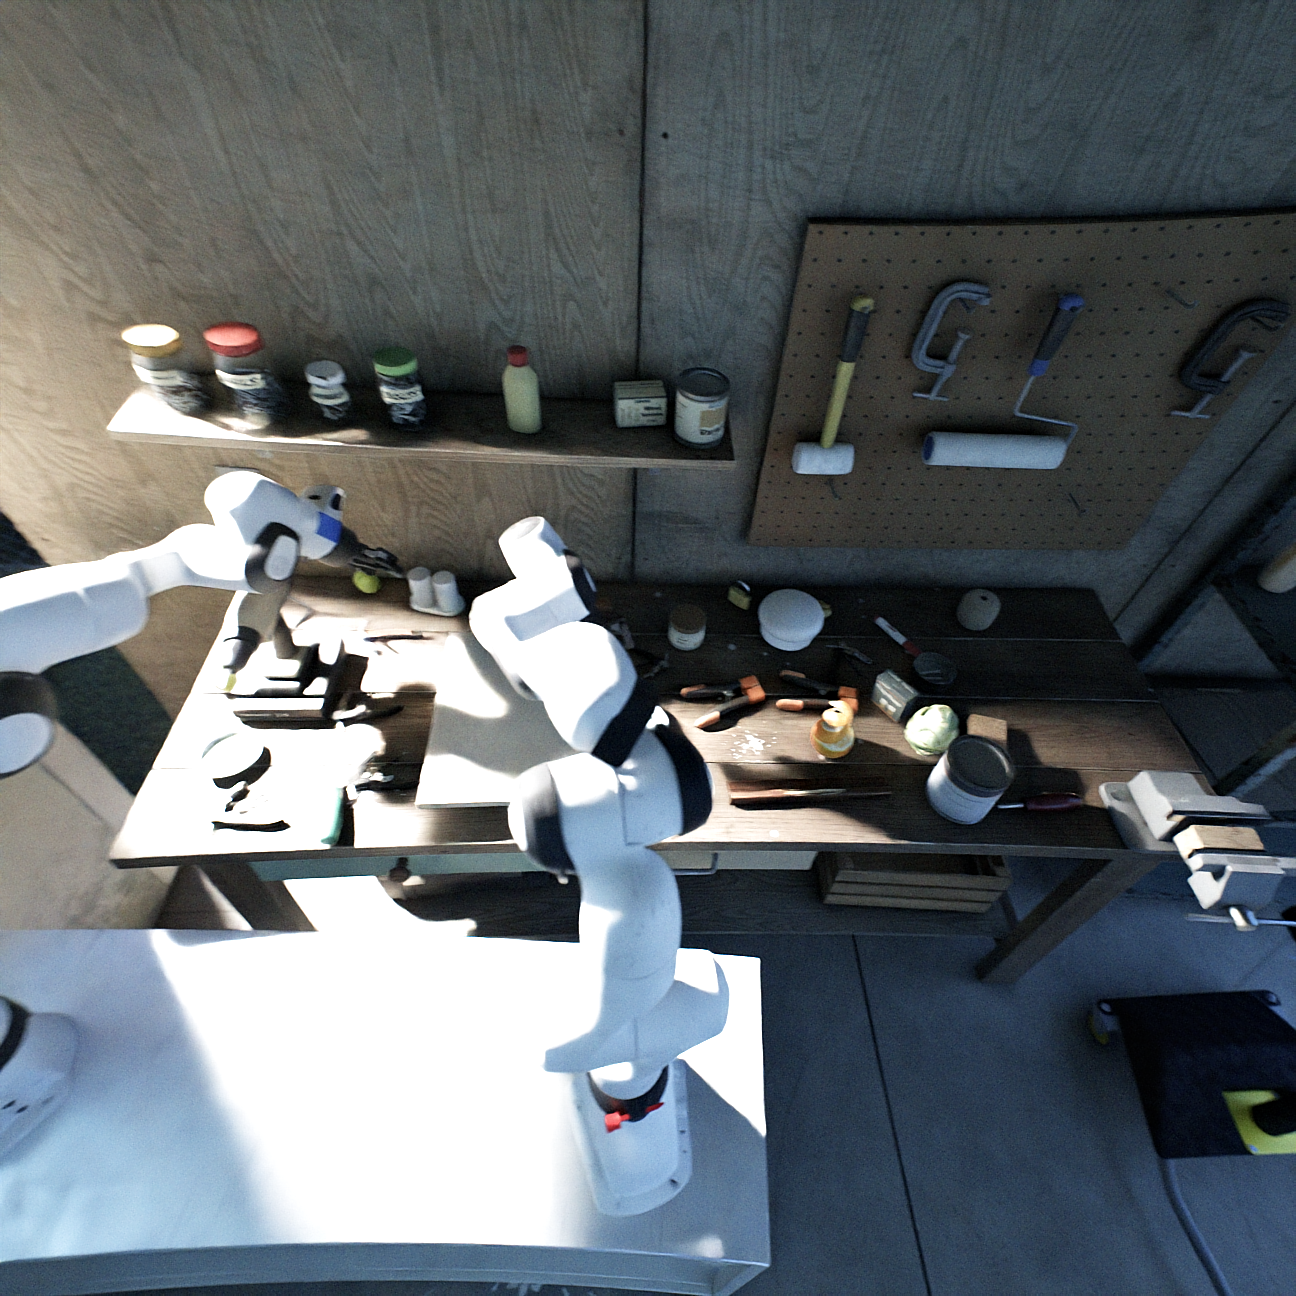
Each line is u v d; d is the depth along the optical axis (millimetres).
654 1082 1120
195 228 1216
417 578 1622
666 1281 1550
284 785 1399
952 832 1414
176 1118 1211
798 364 1360
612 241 1227
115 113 1121
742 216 1208
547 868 809
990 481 1570
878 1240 1775
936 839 1403
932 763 1508
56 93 1110
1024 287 1285
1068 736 1571
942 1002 2078
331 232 1216
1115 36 1090
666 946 827
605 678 837
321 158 1148
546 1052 941
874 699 1585
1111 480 1584
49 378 1394
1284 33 1110
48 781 1736
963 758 1379
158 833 1336
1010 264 1257
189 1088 1233
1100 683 1664
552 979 982
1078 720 1598
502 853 1438
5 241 1240
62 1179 1172
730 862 1503
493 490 1575
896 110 1124
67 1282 1528
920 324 1318
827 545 1683
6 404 1431
